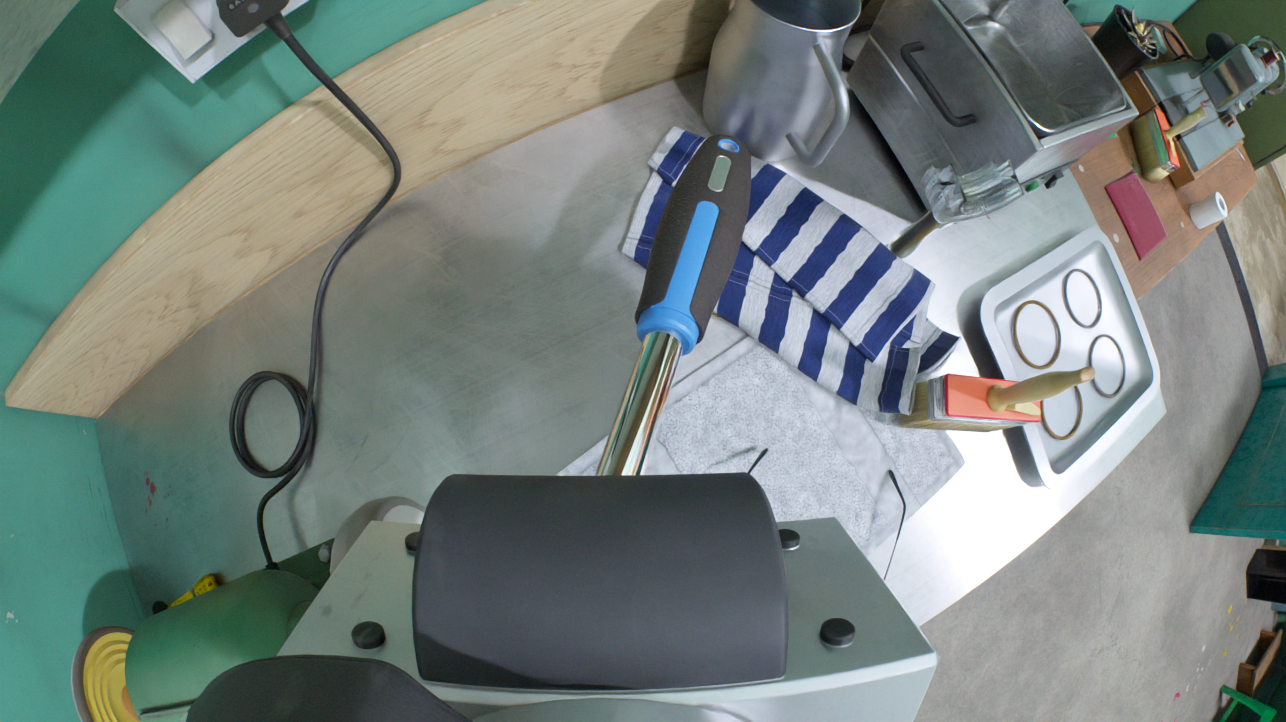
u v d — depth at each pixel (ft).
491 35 1.063
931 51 1.087
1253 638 3.737
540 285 1.462
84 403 1.272
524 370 1.434
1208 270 4.459
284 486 1.338
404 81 1.065
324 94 0.980
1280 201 4.735
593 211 1.489
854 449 1.399
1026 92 1.250
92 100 0.555
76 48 0.426
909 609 1.354
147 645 0.746
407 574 0.323
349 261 1.472
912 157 1.403
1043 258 1.419
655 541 0.266
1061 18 1.029
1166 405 4.226
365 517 0.841
